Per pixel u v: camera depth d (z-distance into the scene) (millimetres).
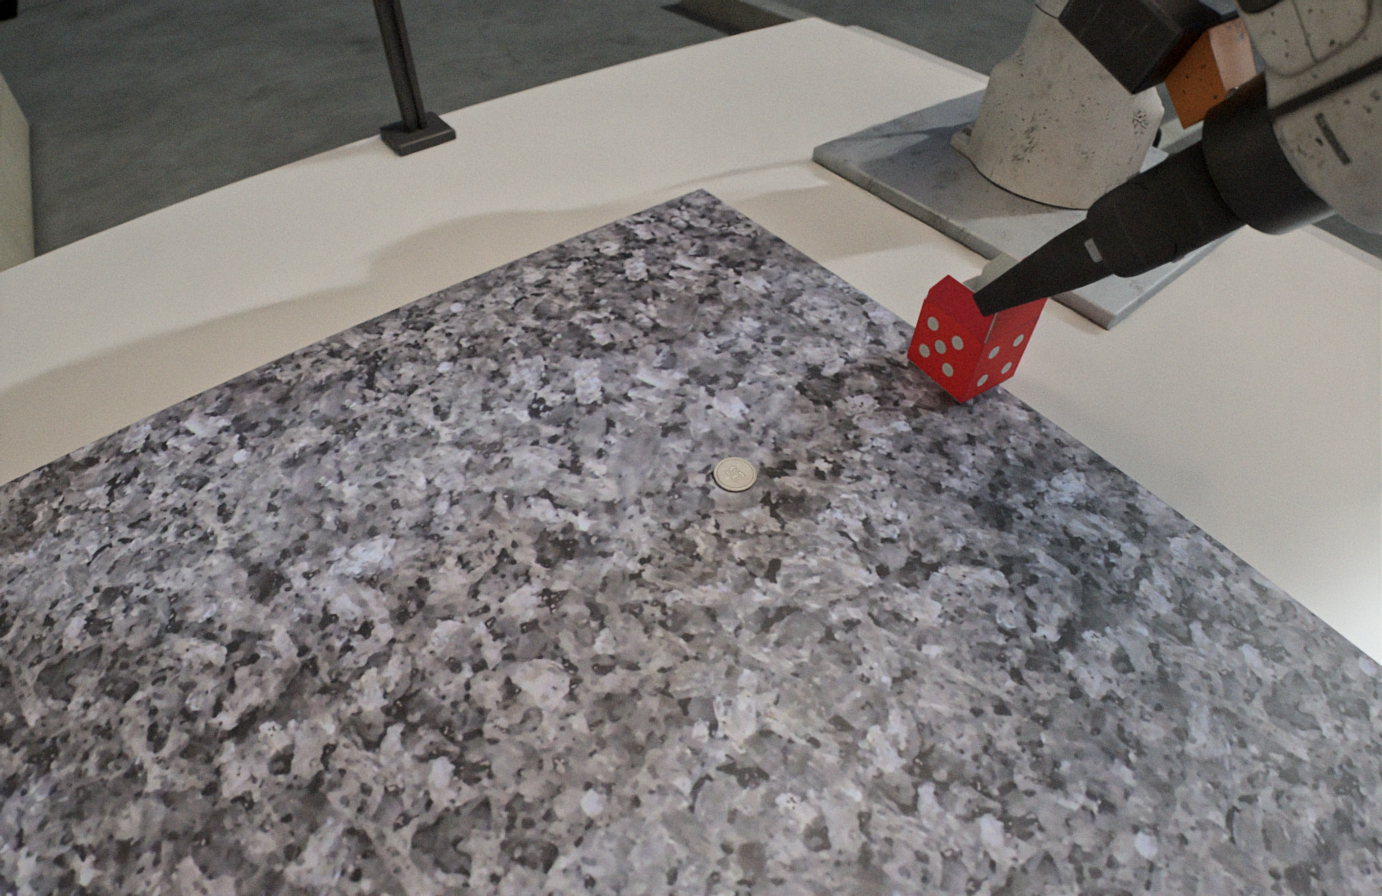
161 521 379
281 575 358
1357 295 541
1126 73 253
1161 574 360
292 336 489
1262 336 499
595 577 360
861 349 479
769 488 399
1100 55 259
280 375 460
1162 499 396
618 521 384
